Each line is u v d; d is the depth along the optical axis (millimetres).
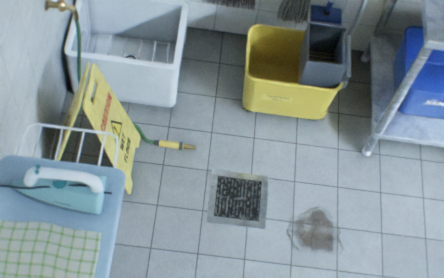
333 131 3309
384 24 3272
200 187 3088
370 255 3019
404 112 3145
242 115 3296
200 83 3358
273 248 2985
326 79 3021
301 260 2972
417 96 3014
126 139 2977
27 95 2525
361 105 3401
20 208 2014
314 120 3309
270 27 3138
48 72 2823
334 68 2947
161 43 3412
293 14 3223
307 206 3101
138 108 3251
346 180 3187
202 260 2923
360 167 3229
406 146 3314
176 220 2998
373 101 3175
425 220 3132
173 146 3142
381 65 3281
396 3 3241
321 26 3027
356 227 3077
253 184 3120
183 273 2886
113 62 2983
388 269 2997
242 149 3206
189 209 3030
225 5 3354
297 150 3236
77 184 1984
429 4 2554
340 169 3212
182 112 3267
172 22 3279
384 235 3073
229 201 3069
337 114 3359
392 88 3222
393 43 3355
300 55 3133
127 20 3293
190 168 3128
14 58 2287
